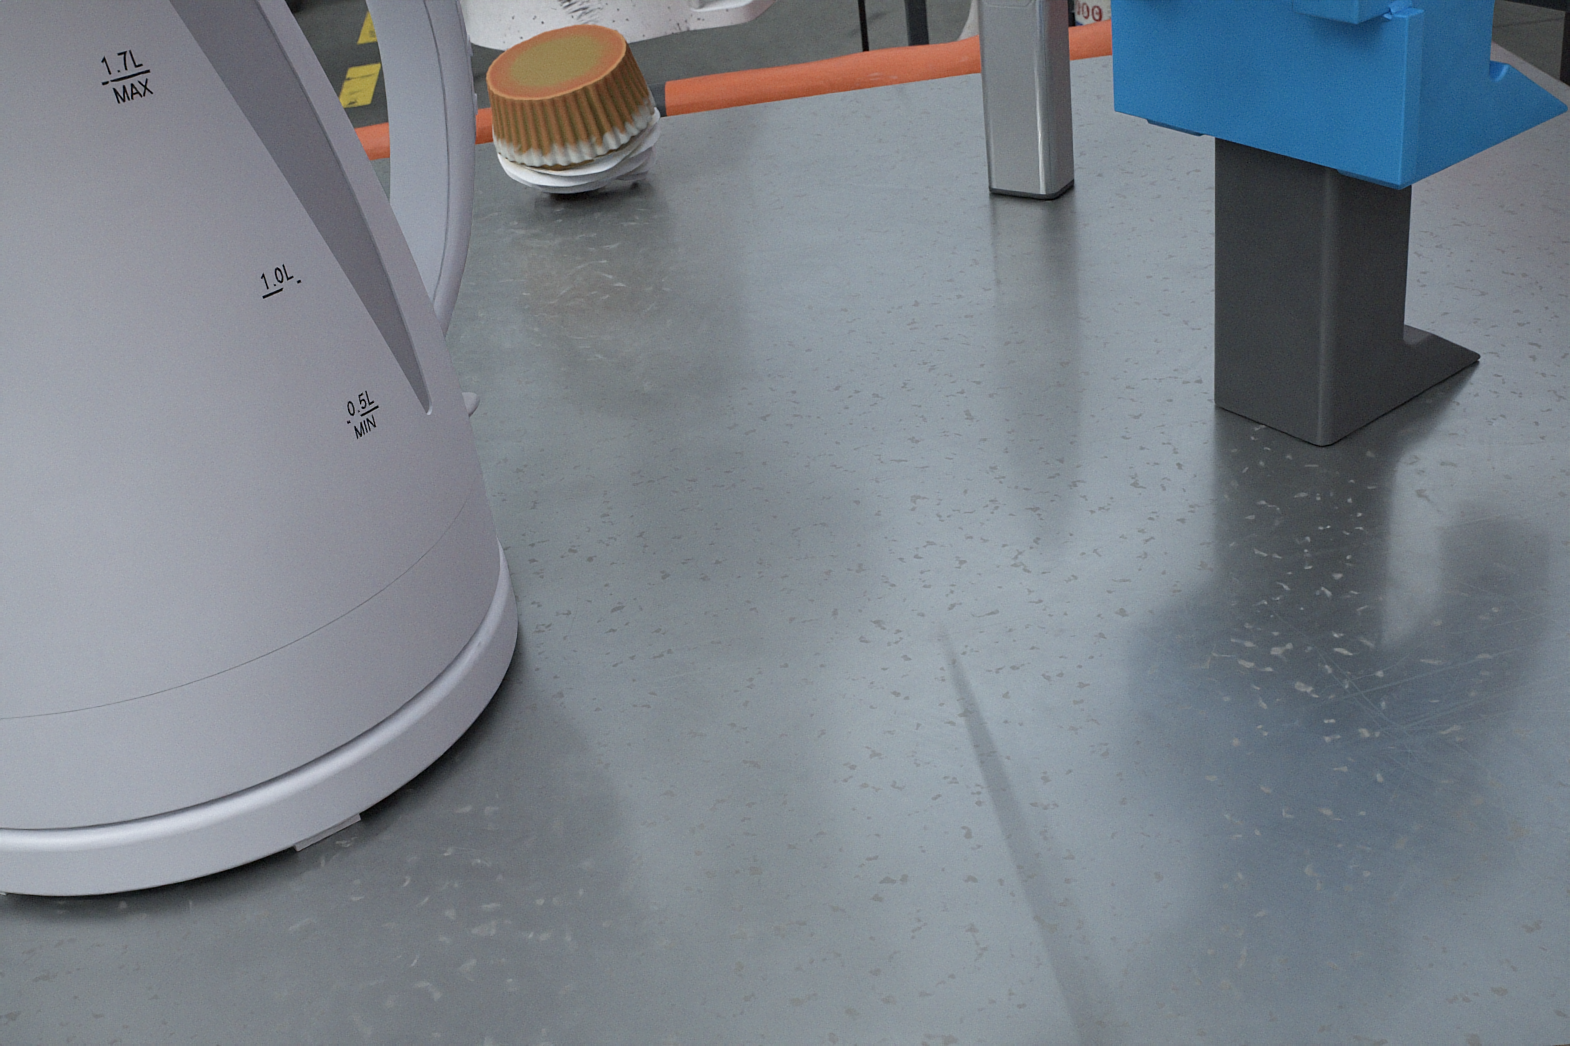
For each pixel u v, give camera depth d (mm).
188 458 335
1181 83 458
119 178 318
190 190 327
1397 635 406
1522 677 388
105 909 370
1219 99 450
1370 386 484
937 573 449
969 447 502
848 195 680
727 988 333
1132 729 387
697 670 423
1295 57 426
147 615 341
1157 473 479
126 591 338
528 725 411
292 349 347
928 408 525
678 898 356
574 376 568
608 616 447
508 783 393
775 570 457
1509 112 444
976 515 470
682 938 346
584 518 490
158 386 329
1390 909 332
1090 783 373
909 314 582
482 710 411
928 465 496
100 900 372
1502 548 432
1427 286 562
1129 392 521
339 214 362
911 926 343
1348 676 395
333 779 376
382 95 3704
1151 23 458
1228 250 480
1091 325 562
